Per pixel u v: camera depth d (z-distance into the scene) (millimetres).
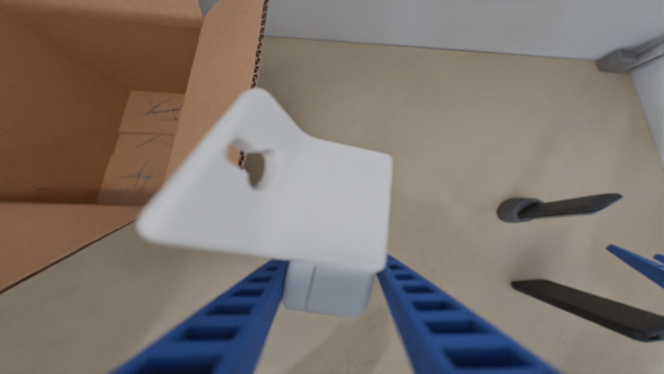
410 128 387
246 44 145
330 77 396
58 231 129
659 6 343
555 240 363
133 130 334
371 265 56
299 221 58
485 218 360
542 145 404
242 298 61
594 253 364
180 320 288
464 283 333
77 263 292
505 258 348
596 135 421
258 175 342
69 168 272
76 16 213
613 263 363
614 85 455
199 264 306
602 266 360
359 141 372
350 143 369
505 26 381
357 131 376
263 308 56
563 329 331
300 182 65
